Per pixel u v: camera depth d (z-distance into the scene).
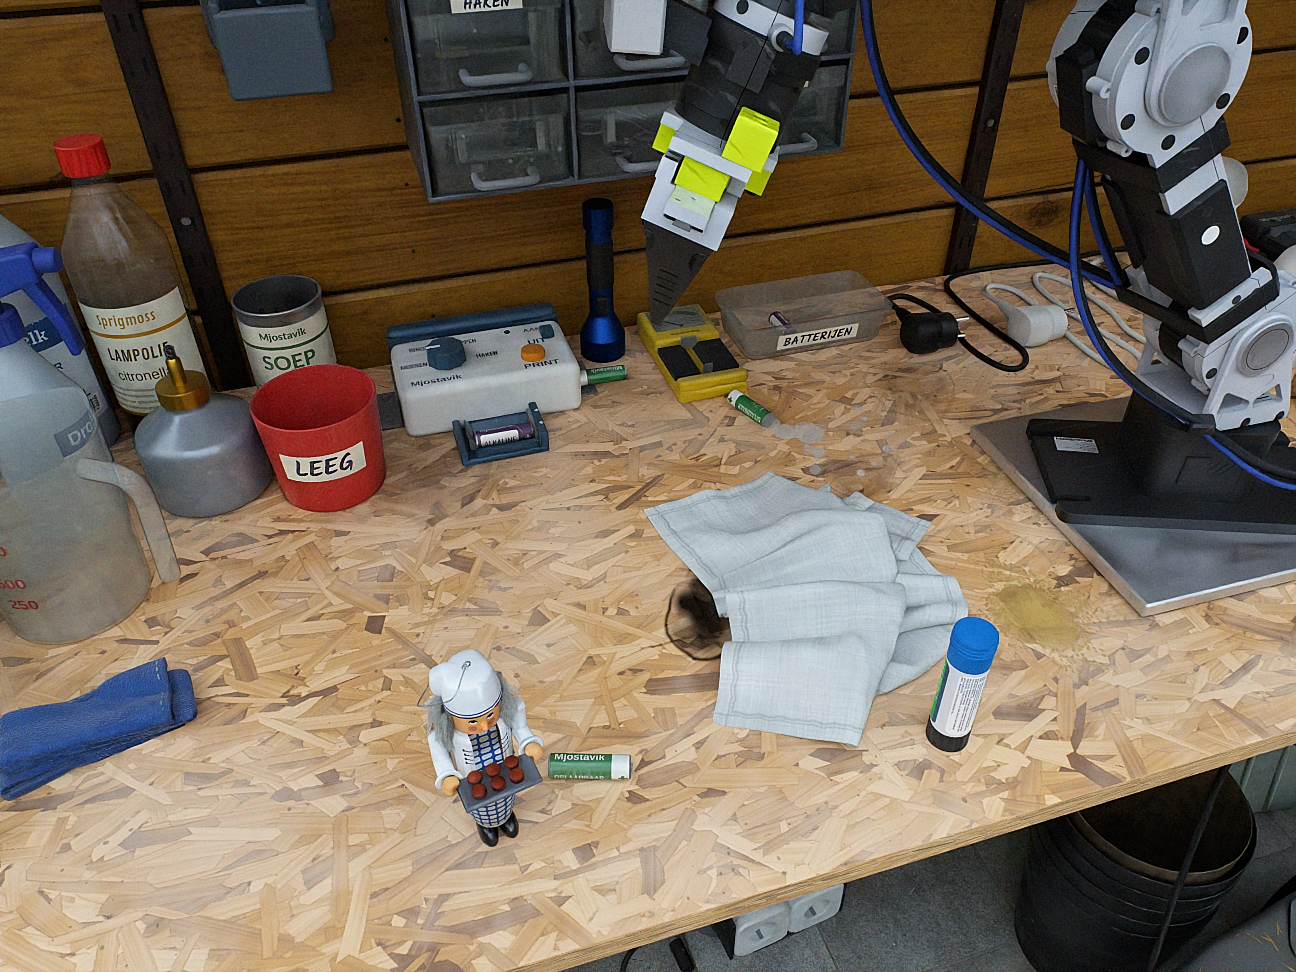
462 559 0.751
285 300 0.899
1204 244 0.609
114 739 0.606
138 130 0.800
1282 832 1.633
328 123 0.839
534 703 0.642
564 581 0.732
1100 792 0.590
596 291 0.938
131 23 0.745
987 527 0.775
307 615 0.707
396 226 0.909
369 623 0.700
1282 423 0.882
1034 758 0.605
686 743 0.617
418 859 0.556
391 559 0.752
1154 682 0.651
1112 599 0.712
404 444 0.869
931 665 0.653
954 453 0.852
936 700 0.598
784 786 0.591
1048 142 1.066
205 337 0.917
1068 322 1.029
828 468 0.837
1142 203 0.619
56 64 0.756
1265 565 0.718
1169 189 0.580
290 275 0.887
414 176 0.887
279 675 0.663
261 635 0.692
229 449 0.766
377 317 0.956
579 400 0.901
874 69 0.609
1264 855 1.600
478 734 0.513
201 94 0.798
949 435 0.872
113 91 0.778
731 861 0.554
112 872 0.552
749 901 0.540
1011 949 1.483
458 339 0.881
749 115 0.458
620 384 0.943
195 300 0.894
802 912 1.342
